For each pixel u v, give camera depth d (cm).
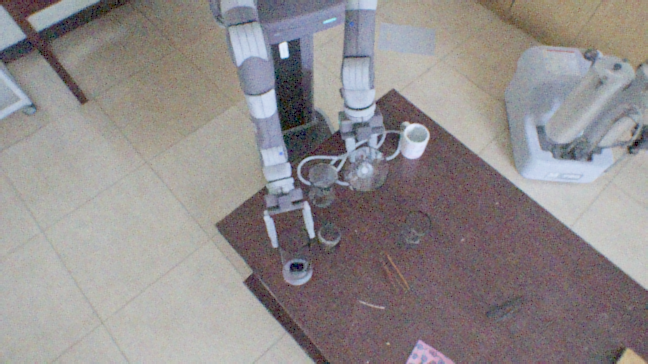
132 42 271.0
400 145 145.0
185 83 255.9
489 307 123.8
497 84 259.5
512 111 239.0
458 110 249.7
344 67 85.0
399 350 117.8
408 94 254.7
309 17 121.5
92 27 276.7
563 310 123.7
